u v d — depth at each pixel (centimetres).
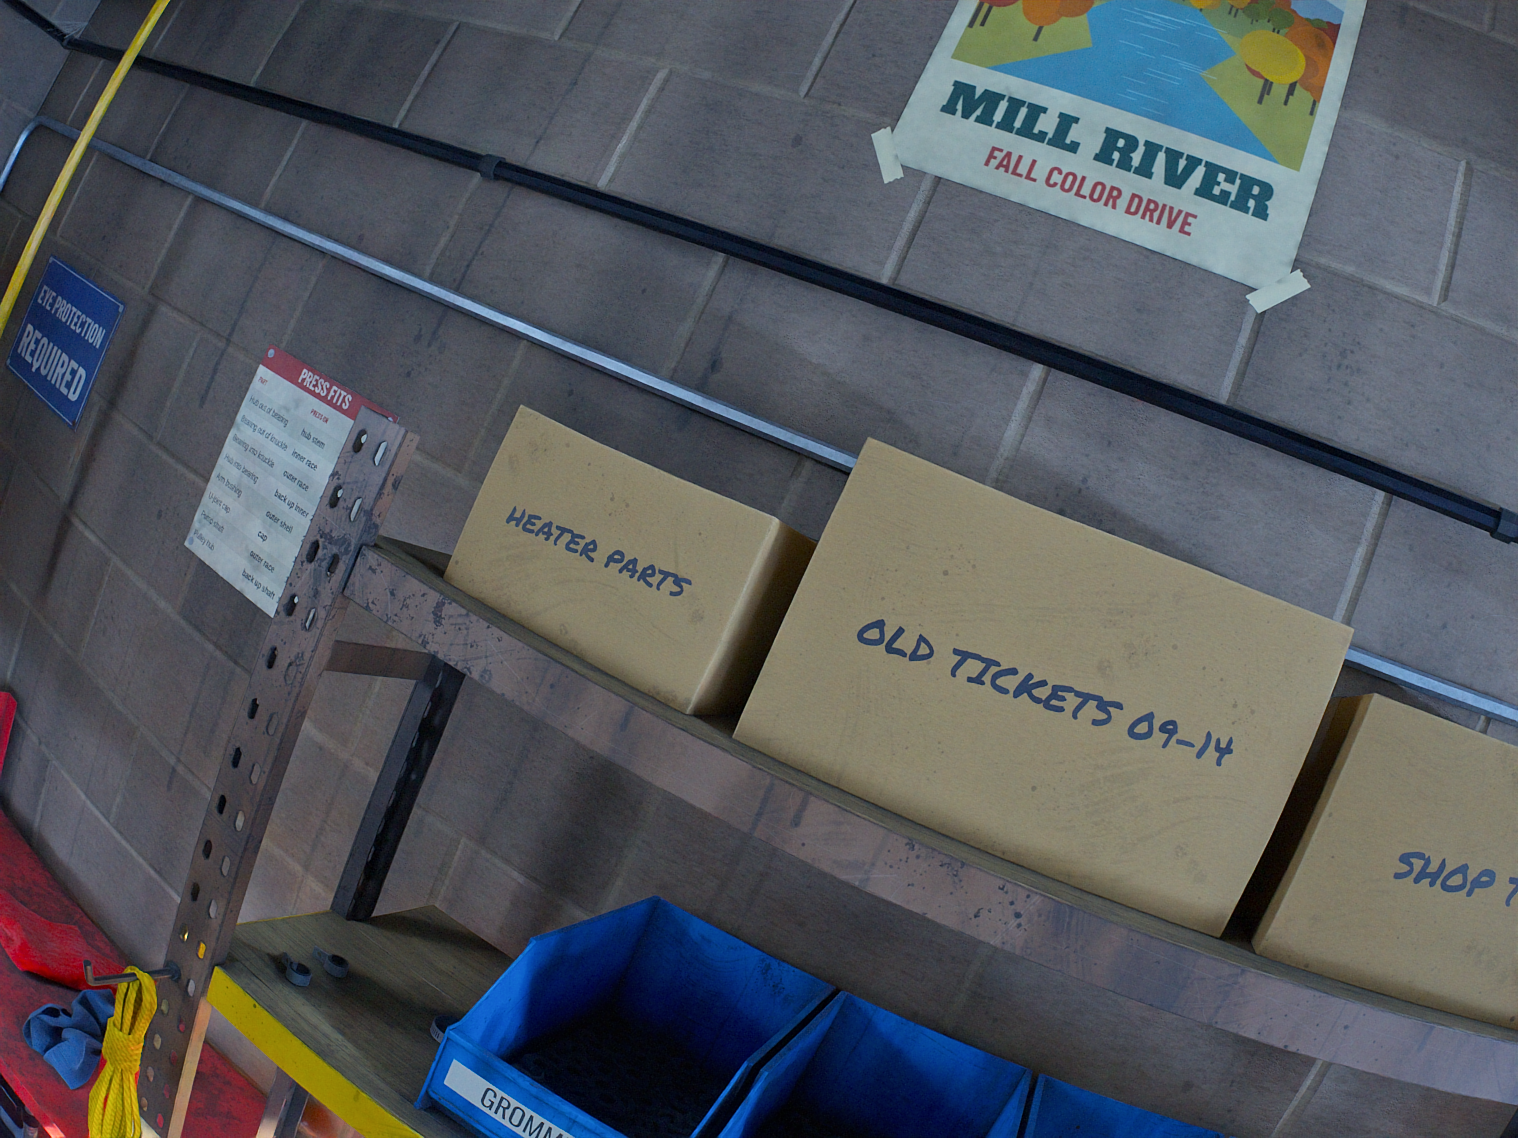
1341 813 63.6
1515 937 56.3
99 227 169.7
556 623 81.1
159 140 171.5
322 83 161.3
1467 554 100.7
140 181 169.4
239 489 142.1
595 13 149.3
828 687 75.0
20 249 177.6
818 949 106.1
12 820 139.8
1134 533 111.1
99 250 167.8
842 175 131.5
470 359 137.5
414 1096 71.5
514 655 75.7
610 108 143.3
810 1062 97.0
